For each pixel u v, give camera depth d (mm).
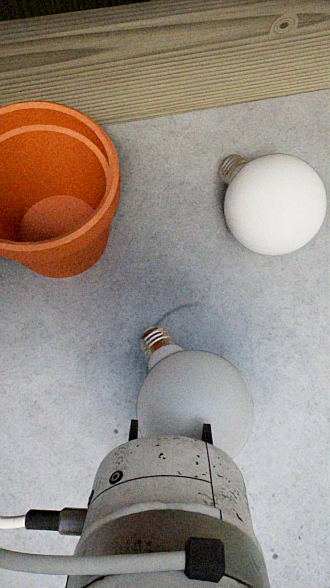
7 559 125
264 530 296
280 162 297
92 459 304
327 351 337
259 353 334
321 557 293
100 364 325
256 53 353
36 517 179
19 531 288
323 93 415
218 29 321
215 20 313
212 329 337
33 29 292
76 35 297
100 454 305
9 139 293
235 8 308
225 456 200
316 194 295
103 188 303
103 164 289
